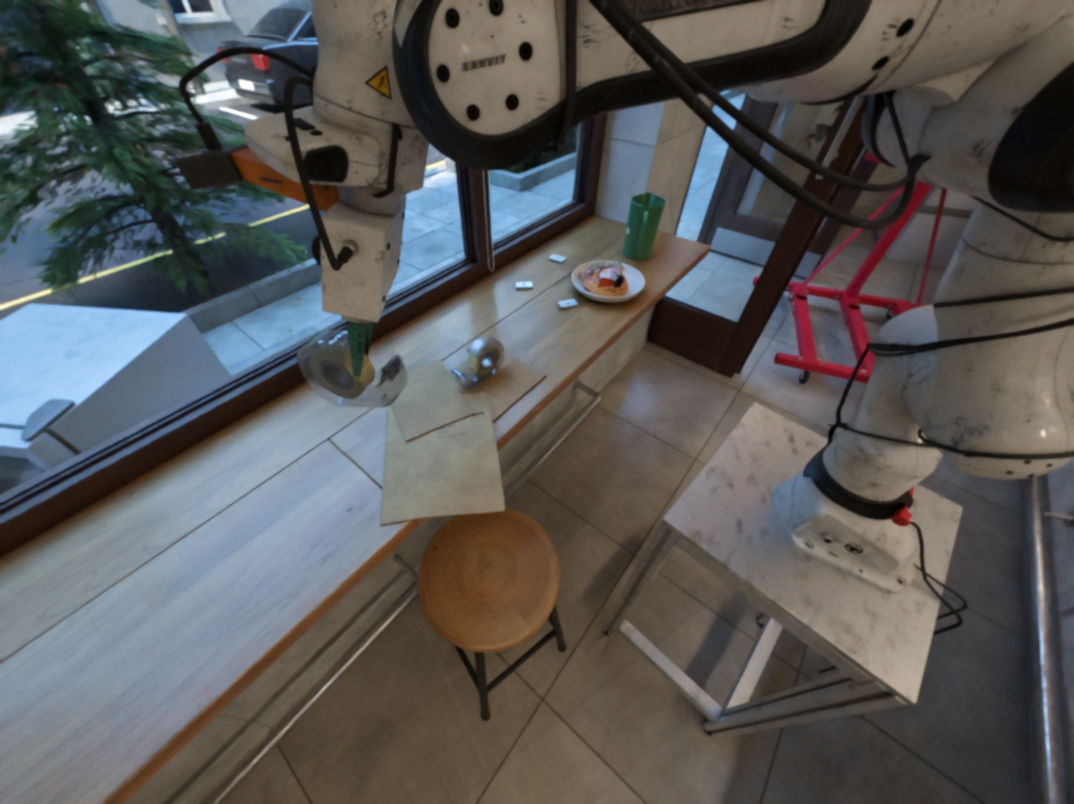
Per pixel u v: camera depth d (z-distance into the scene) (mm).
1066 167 245
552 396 894
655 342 2289
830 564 667
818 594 637
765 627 1176
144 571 616
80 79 1969
